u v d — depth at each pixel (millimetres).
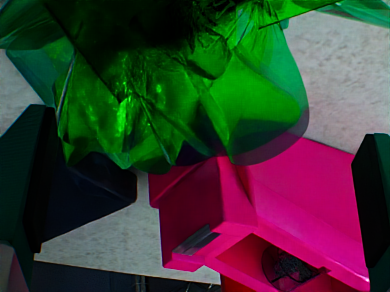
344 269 278
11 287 99
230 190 248
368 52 246
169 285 902
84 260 369
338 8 160
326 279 323
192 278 425
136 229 345
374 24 179
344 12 164
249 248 295
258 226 257
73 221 288
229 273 286
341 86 263
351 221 286
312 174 282
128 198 280
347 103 275
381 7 174
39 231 119
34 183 116
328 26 229
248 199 253
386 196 137
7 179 111
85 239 344
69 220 287
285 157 275
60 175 251
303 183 275
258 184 255
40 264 776
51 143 127
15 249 105
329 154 299
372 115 287
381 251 134
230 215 242
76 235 338
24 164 115
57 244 343
